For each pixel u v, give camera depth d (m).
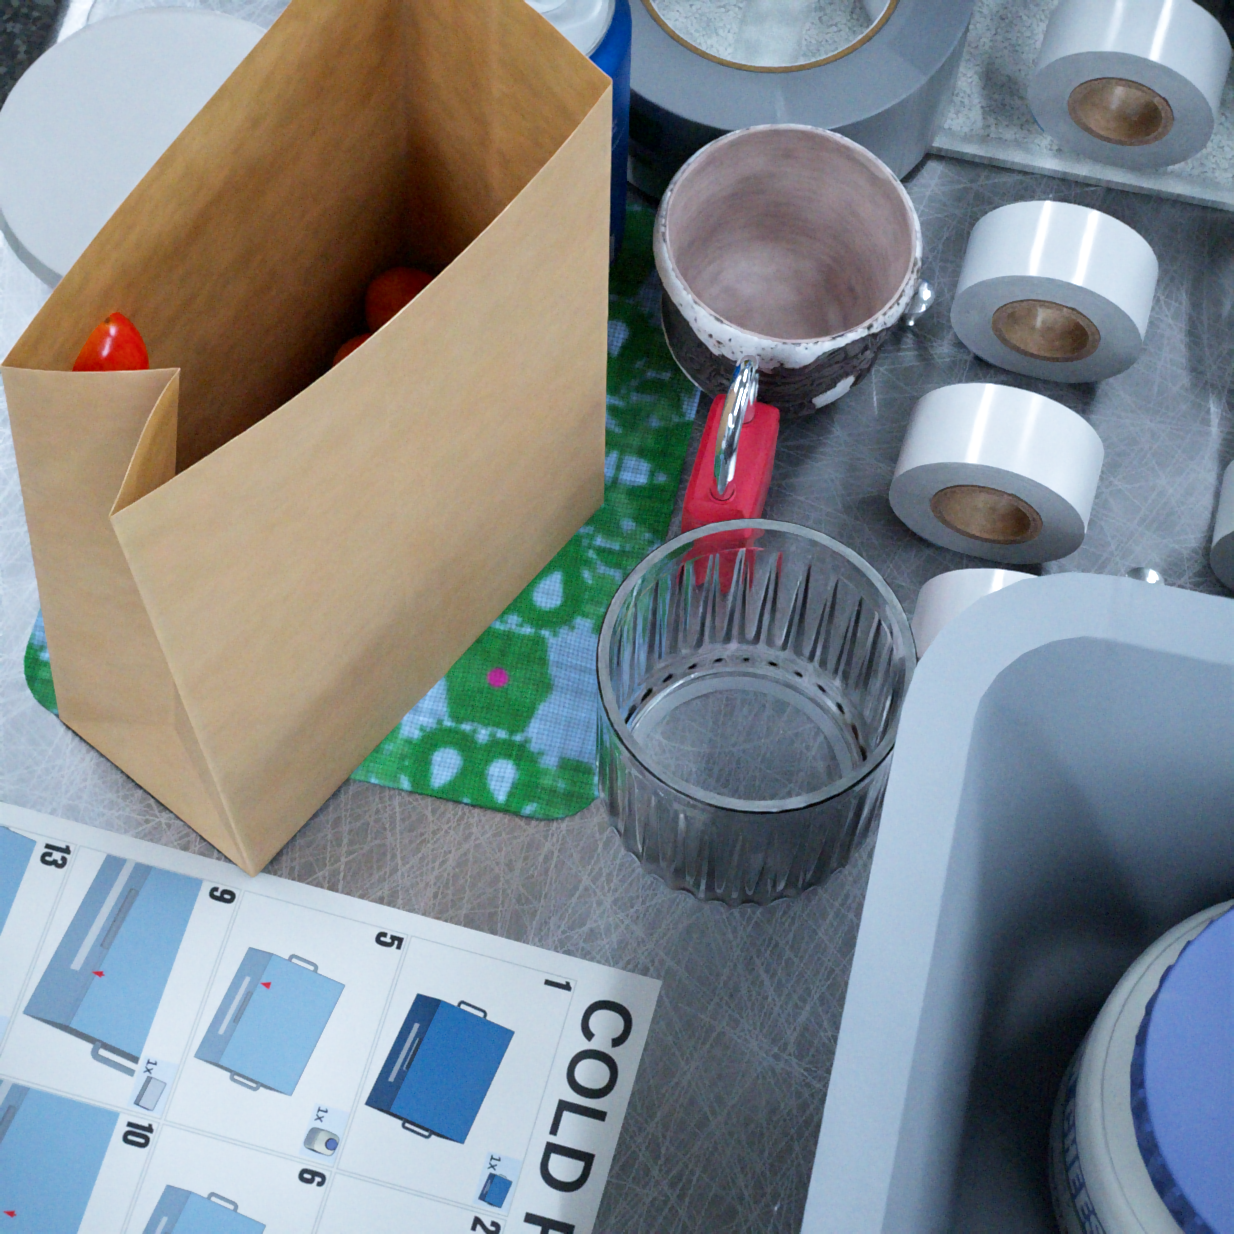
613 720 0.677
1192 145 0.827
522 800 0.763
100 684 0.726
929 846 0.623
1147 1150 0.640
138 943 0.745
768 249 0.821
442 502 0.683
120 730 0.752
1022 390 0.757
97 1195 0.717
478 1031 0.736
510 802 0.762
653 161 0.823
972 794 0.648
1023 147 0.850
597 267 0.670
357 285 0.749
